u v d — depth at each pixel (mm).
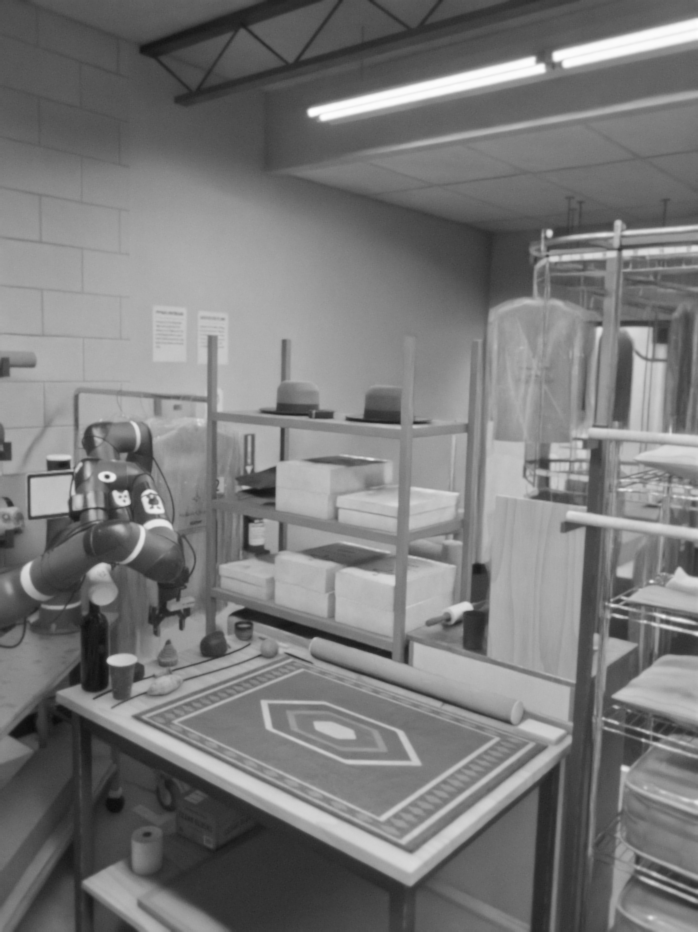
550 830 2104
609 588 2041
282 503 2846
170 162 4039
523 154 4065
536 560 2202
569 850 2017
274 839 2525
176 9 3420
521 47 3029
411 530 2582
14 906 2255
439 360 6092
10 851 2338
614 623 5603
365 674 2463
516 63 3050
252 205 4488
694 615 1958
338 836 1636
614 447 2000
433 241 5877
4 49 3347
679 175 4415
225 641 2590
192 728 2076
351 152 4137
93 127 3694
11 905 2259
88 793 2327
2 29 3332
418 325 5835
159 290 4064
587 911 2149
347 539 5443
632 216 5633
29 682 2381
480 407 6631
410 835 1633
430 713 2204
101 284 3806
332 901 2243
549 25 3424
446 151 4051
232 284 4433
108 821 3062
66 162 3609
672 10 2684
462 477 6520
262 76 3358
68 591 2810
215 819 2475
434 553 3126
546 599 2192
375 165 4371
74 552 1976
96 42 3664
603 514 4324
